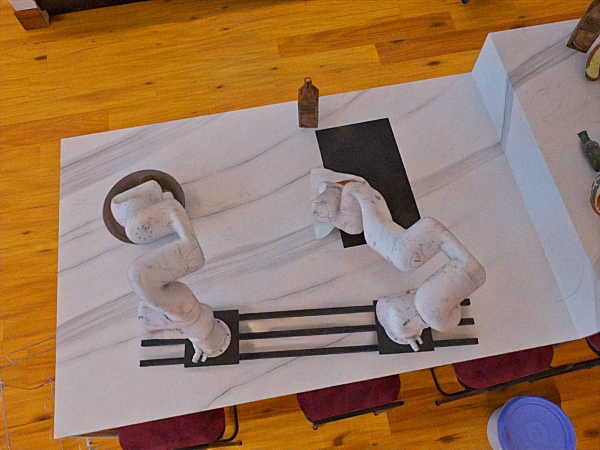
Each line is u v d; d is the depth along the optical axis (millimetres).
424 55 3207
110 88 3168
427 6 3378
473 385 1794
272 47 3269
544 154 1657
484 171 1884
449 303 1061
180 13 3414
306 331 1640
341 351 1607
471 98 2022
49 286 2641
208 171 1917
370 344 1634
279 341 1646
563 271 1651
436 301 1056
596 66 1684
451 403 2351
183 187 1891
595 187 1513
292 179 1892
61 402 1587
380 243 1154
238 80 3166
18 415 2382
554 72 1793
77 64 3255
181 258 1115
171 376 1610
